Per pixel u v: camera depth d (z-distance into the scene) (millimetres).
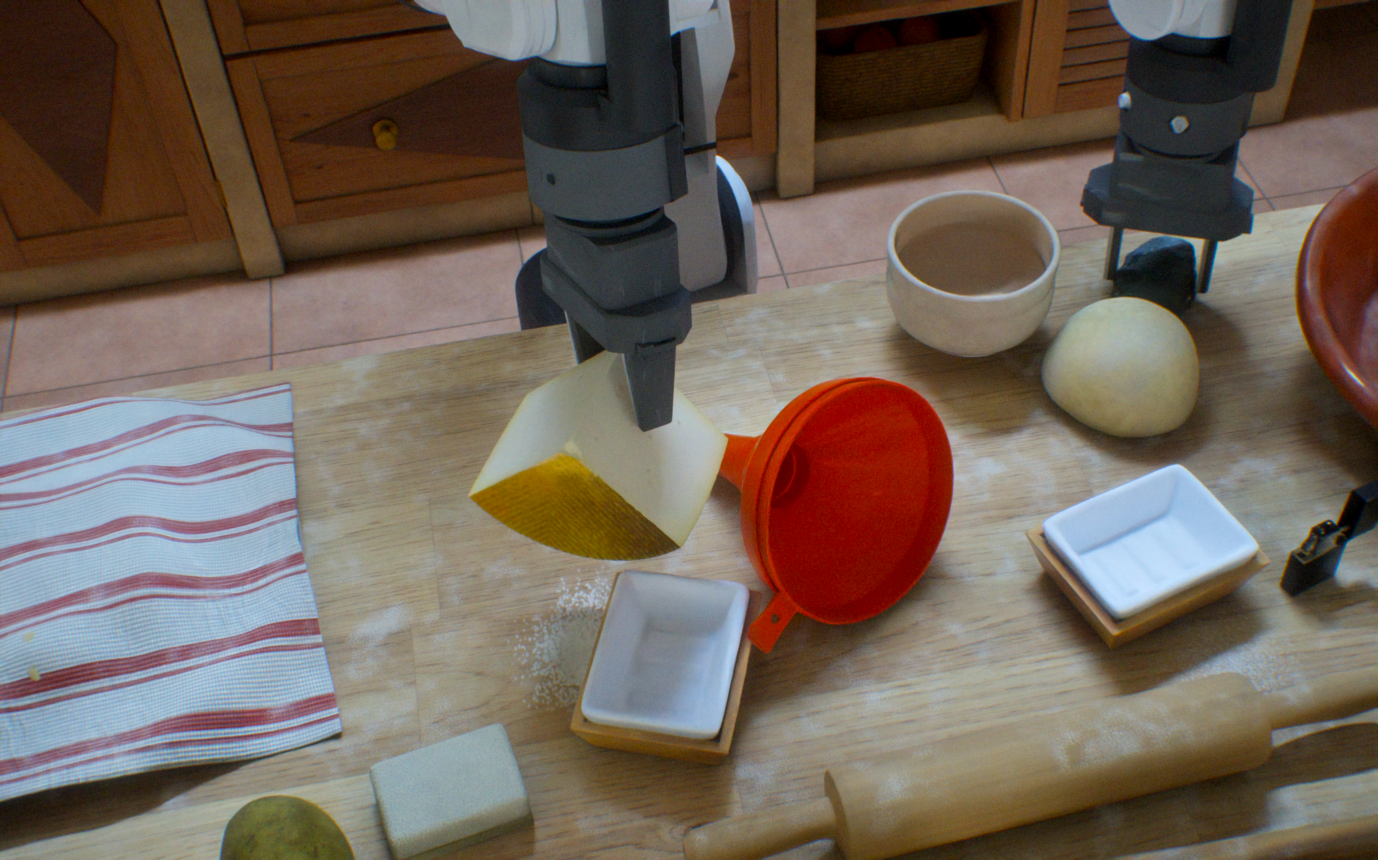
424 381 1251
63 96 2347
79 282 2615
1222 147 1149
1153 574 1060
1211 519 1069
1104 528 1081
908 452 1093
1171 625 1063
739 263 1723
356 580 1119
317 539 1146
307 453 1204
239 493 1150
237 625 1065
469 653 1072
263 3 2308
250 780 1012
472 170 2578
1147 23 1082
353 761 1018
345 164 2525
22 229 2500
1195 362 1165
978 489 1151
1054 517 1065
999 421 1195
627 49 822
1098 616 1025
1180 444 1172
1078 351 1162
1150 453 1167
